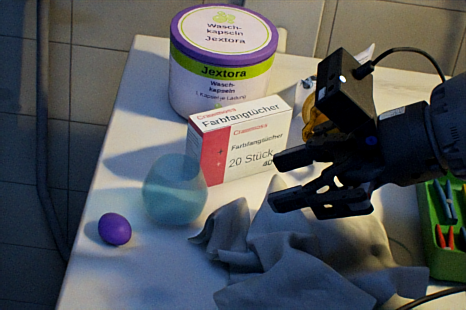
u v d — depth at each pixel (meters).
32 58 1.567
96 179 1.135
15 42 1.551
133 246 1.053
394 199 1.170
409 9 1.472
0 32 1.542
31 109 1.627
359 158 0.931
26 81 1.594
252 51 1.188
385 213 1.147
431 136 0.899
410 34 1.498
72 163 1.690
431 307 1.032
